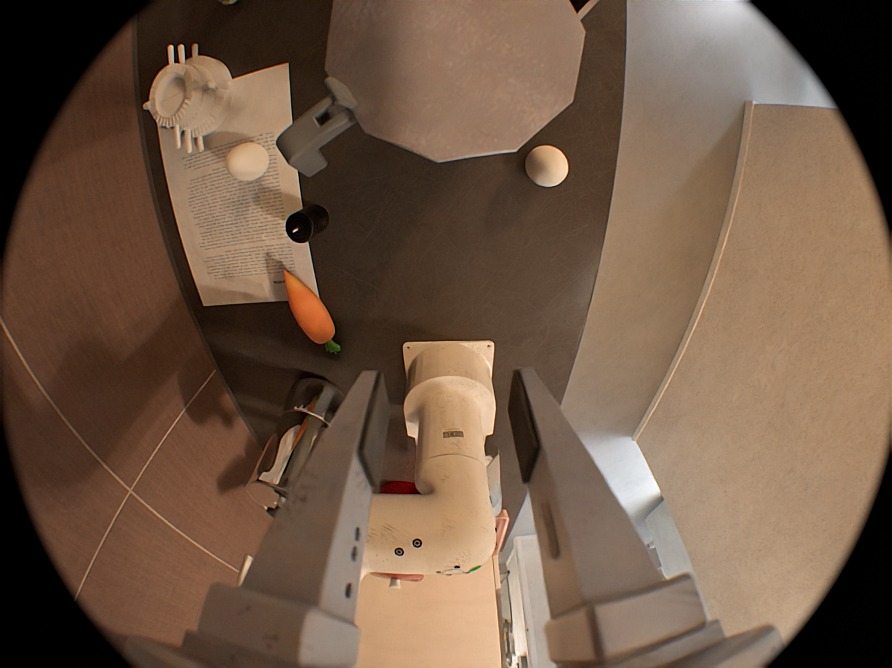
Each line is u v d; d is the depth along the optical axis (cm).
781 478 73.9
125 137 20.5
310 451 36.3
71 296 17.8
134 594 18.7
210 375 43.9
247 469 52.0
